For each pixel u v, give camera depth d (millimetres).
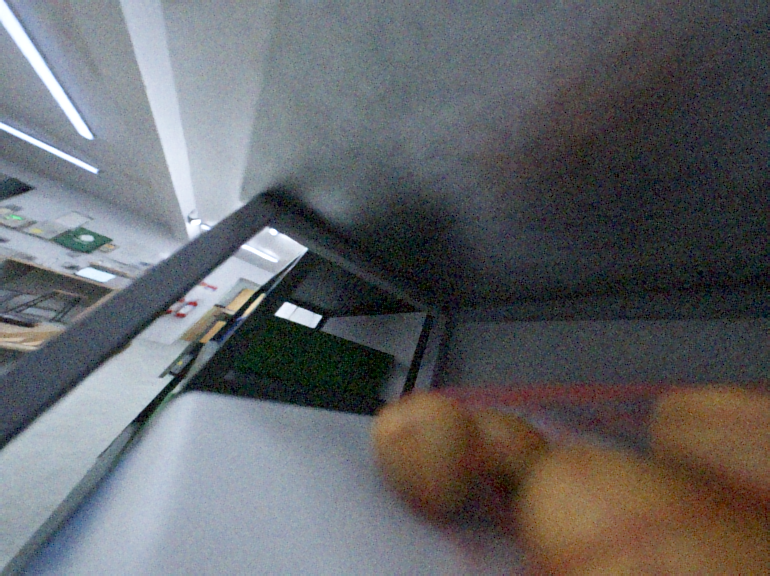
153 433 119
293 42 149
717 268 230
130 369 1636
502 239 274
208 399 167
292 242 3021
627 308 297
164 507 65
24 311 2683
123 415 963
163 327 3419
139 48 1096
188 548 55
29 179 2949
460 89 149
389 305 847
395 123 180
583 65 125
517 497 134
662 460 81
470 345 504
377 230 325
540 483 64
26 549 324
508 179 200
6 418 153
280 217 318
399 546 75
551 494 59
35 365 165
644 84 126
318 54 152
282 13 138
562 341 382
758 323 256
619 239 228
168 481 76
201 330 4940
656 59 117
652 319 296
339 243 374
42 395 164
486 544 89
